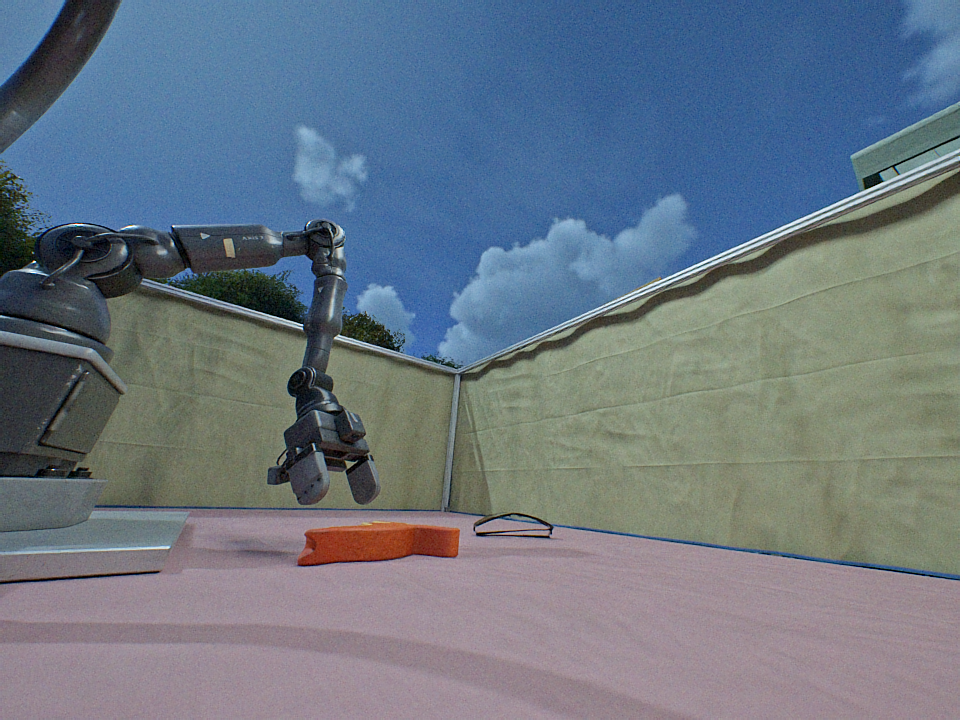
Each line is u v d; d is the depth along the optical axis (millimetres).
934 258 516
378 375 1300
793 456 561
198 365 974
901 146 672
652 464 745
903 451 475
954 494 431
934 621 244
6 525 302
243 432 990
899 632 217
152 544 279
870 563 474
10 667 130
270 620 187
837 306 577
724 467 633
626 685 139
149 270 482
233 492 934
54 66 305
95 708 110
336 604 217
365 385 1258
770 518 572
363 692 126
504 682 137
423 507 1252
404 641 169
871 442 503
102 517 437
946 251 508
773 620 228
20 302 367
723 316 719
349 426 440
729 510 605
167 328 954
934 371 480
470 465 1267
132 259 451
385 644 165
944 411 461
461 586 273
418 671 142
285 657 148
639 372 845
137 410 866
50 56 301
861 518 494
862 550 483
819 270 613
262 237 557
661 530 686
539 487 983
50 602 197
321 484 370
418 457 1311
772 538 563
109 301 903
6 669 129
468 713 117
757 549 568
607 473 816
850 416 529
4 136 287
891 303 534
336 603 219
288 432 425
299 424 426
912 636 211
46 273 395
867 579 384
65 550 244
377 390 1277
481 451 1248
